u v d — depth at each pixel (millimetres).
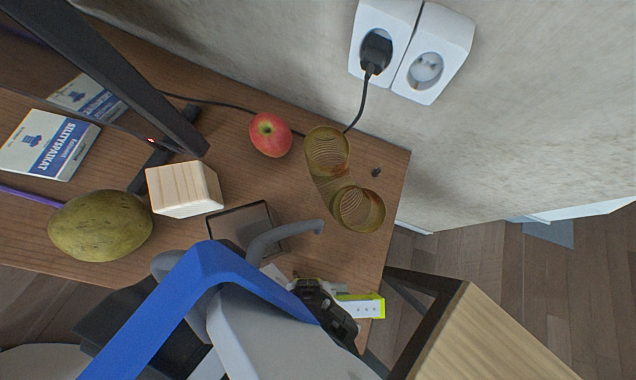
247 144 318
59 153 260
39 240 246
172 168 244
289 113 346
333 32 226
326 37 233
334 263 297
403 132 337
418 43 179
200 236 274
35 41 120
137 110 165
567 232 1035
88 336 55
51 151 259
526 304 906
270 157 320
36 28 112
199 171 249
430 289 357
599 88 208
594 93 213
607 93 210
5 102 276
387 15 168
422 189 509
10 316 614
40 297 632
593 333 927
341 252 302
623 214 1131
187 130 209
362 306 188
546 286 945
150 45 330
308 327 58
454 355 262
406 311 806
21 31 116
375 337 762
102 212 209
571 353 885
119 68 144
